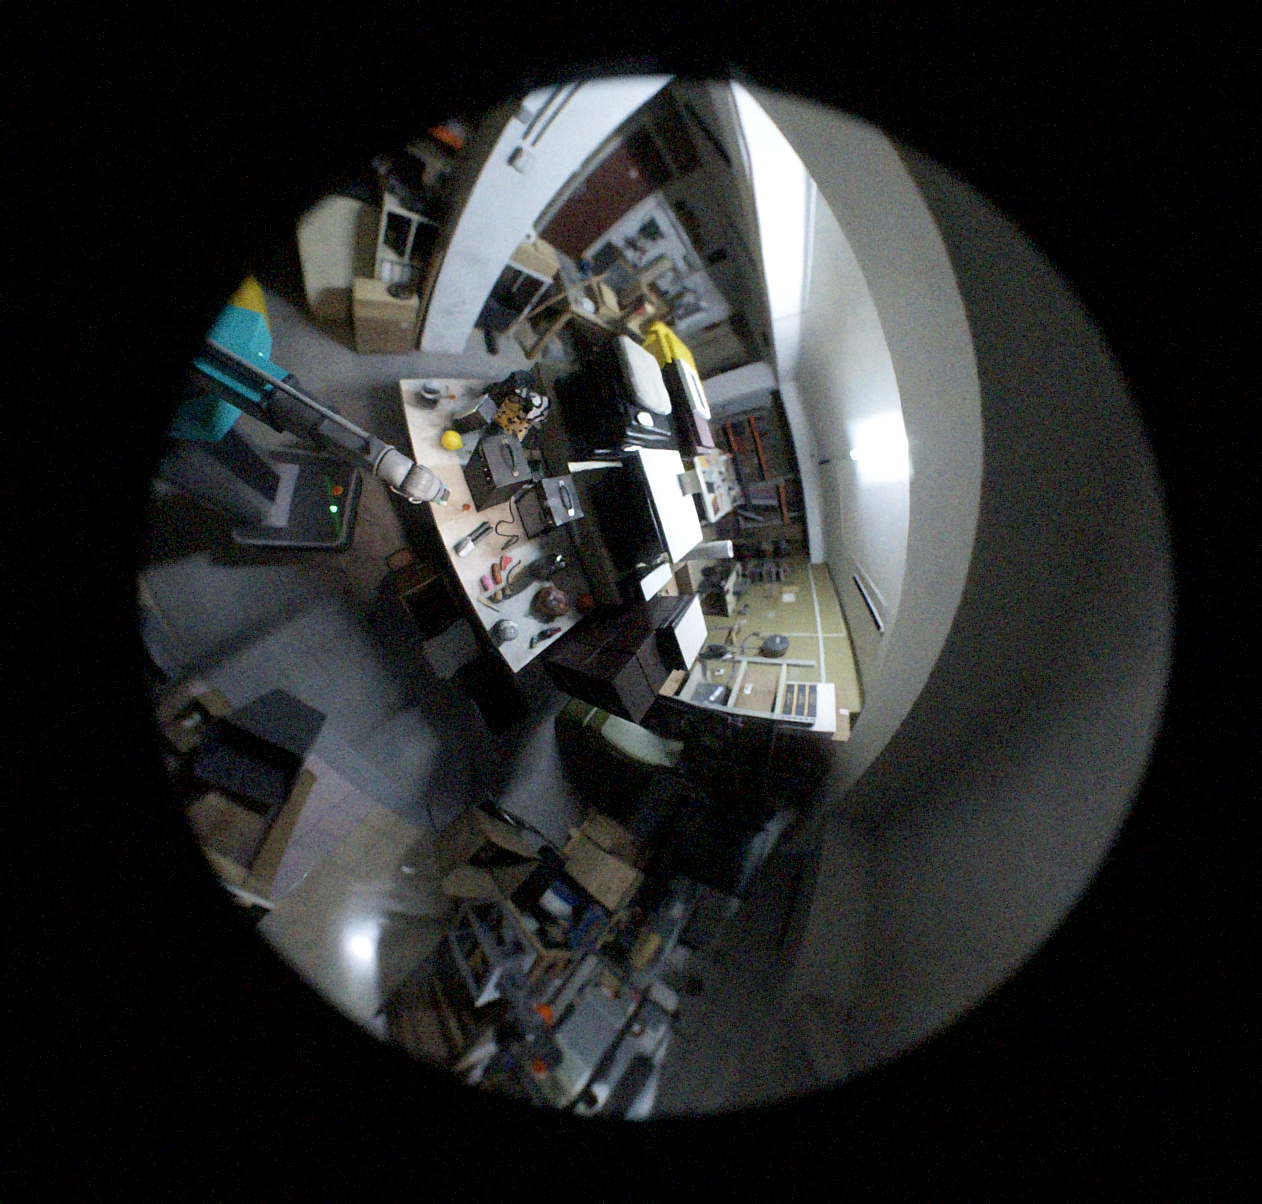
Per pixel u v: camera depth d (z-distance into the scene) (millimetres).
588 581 1294
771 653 2589
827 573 3929
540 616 1027
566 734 1920
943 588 316
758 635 3106
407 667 898
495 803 887
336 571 548
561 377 789
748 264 1121
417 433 470
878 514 1311
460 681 1196
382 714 707
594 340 1865
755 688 1600
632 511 998
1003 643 194
